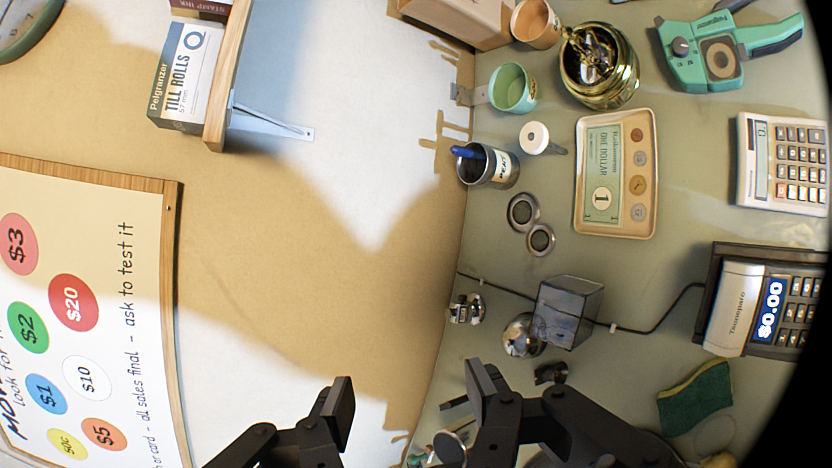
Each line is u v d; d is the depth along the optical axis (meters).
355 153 0.518
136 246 0.375
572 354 0.311
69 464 0.251
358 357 0.525
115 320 0.354
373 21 0.531
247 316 0.448
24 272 0.287
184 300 0.409
